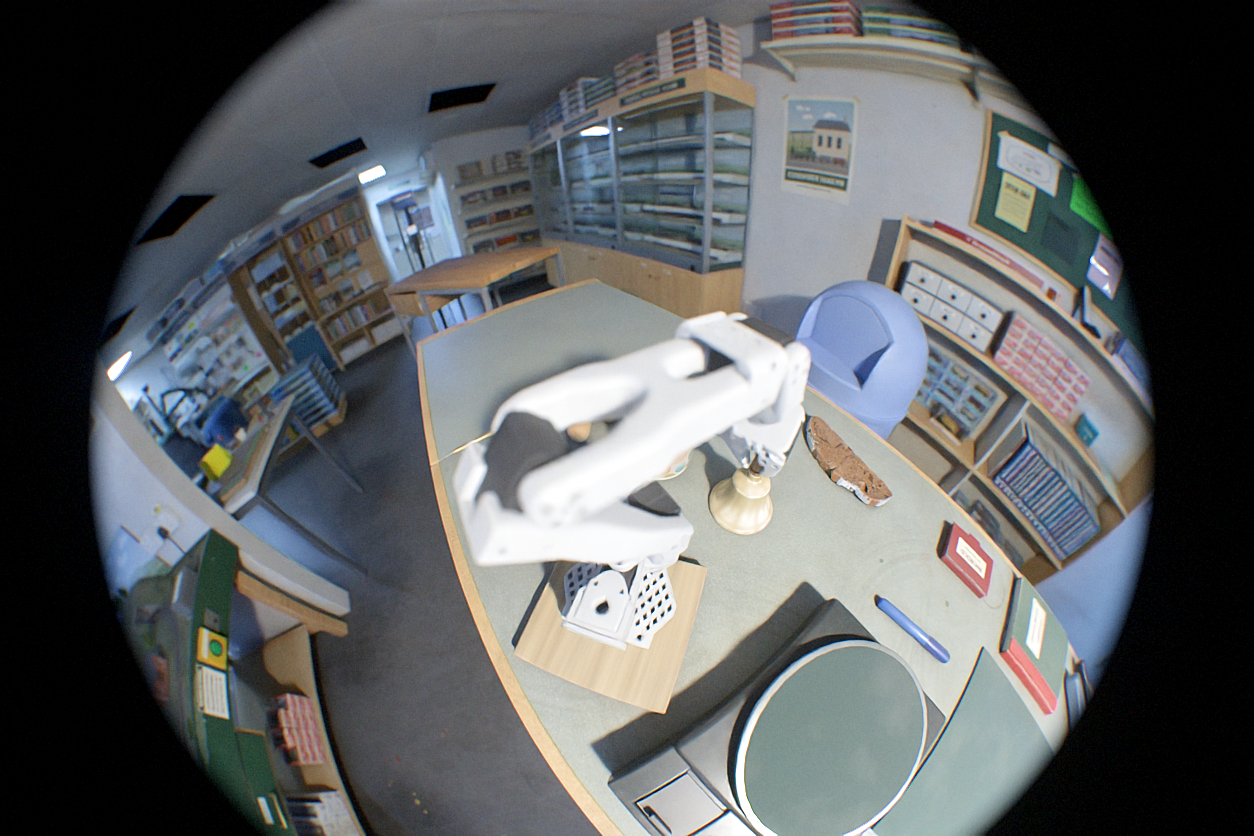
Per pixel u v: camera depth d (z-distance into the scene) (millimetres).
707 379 124
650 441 103
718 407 118
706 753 153
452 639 989
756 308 1785
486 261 1211
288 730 326
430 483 1563
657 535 158
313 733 422
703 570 287
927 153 447
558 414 132
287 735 306
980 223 436
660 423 107
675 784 137
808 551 301
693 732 169
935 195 548
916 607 224
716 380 123
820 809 89
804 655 192
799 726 148
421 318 3617
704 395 117
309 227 1747
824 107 652
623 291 915
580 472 94
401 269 5983
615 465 98
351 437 1924
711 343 131
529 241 3557
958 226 540
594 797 150
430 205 5738
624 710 211
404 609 1059
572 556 131
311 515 1403
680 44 644
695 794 128
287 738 295
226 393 1714
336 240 2105
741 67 746
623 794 133
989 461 761
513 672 238
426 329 3251
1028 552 590
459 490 121
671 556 220
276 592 623
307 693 548
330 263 2202
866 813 69
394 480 1590
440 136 2007
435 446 459
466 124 1914
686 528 183
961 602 204
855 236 1007
